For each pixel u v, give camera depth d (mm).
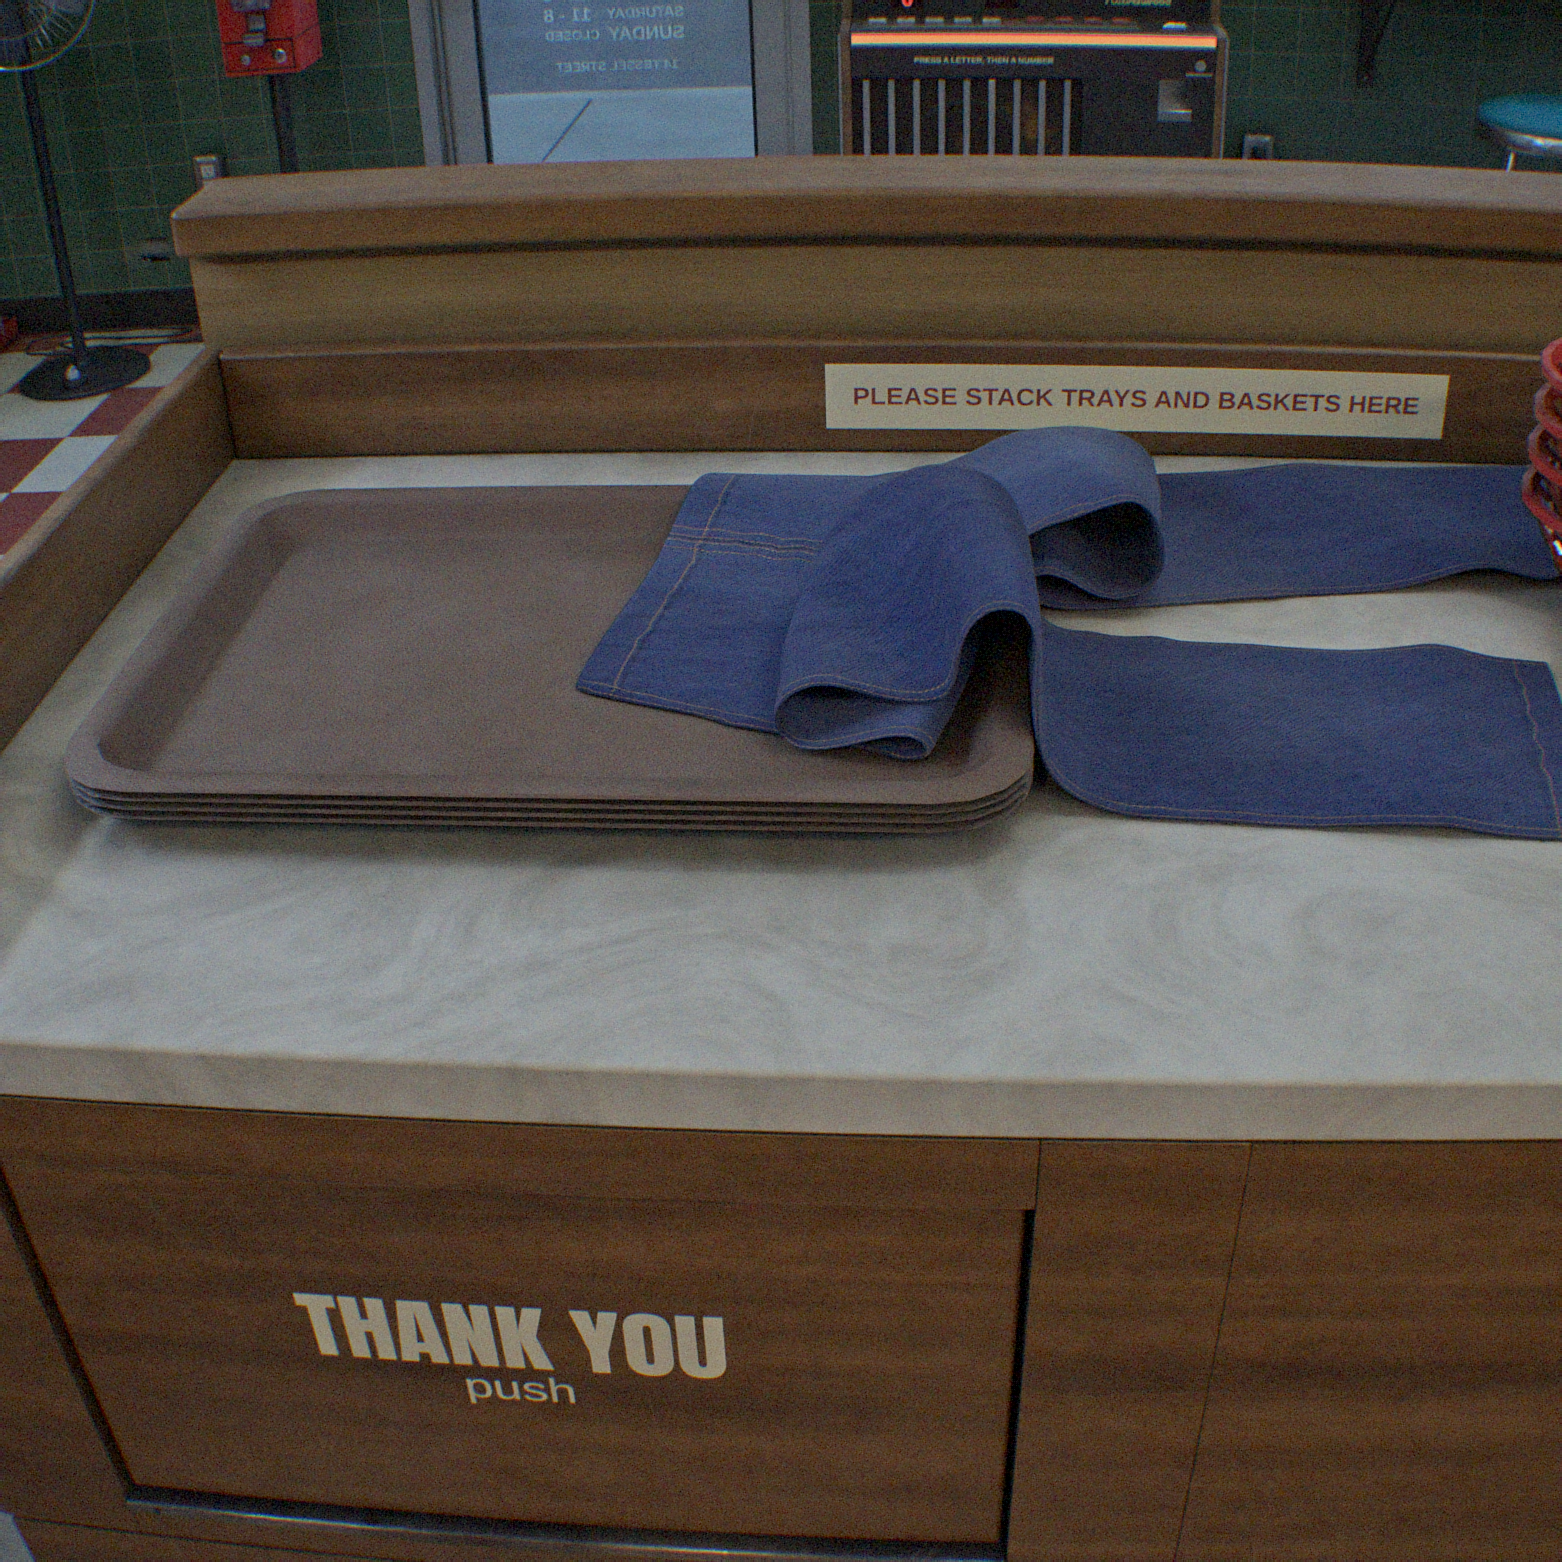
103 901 735
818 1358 729
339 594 921
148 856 762
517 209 1020
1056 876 730
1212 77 3588
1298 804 761
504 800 735
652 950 699
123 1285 742
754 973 686
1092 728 814
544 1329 732
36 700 868
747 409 1078
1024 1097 638
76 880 748
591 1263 708
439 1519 815
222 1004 678
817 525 936
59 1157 696
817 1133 656
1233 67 4130
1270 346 1032
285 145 4162
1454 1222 658
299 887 740
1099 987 672
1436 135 4169
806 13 4143
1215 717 818
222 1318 748
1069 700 828
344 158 4412
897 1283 701
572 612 895
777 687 822
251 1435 793
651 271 1058
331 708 826
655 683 828
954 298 1053
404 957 700
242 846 766
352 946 706
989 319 1058
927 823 728
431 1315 733
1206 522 990
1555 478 832
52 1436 804
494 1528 811
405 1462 793
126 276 4617
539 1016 669
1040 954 689
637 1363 738
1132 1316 696
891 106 3679
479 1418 769
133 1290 743
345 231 1033
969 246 1035
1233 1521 767
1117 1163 652
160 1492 826
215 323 1093
